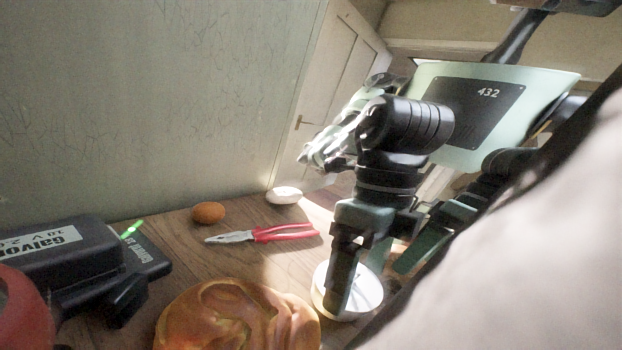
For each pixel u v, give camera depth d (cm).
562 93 38.3
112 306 17.8
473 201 29.5
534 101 39.9
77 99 23.0
